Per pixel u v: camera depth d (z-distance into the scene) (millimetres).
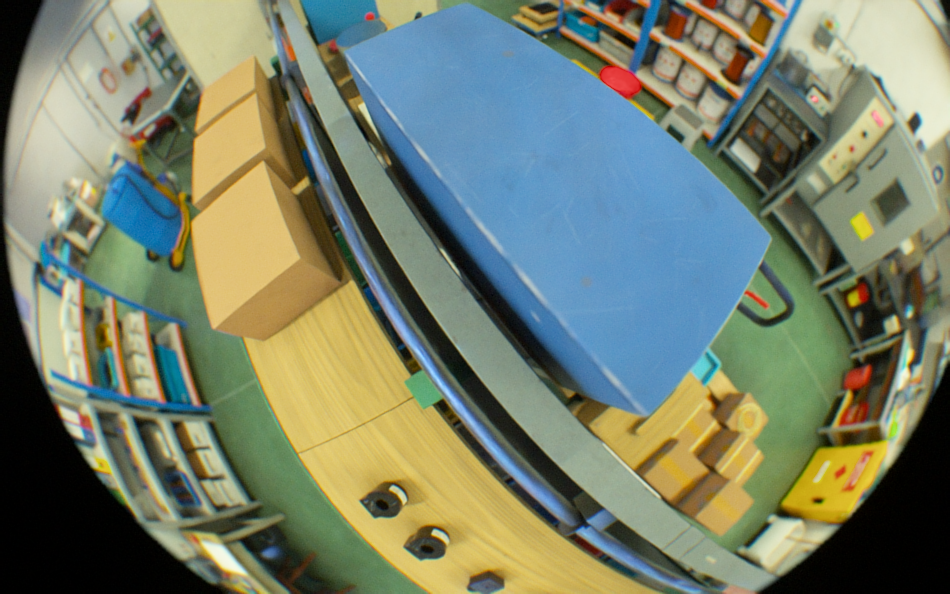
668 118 2197
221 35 1171
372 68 271
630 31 2300
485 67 263
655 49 2635
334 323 359
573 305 157
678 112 2146
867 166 795
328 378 317
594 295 159
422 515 218
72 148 1203
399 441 279
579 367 179
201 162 378
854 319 1094
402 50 285
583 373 180
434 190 252
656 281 161
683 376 129
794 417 963
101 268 1513
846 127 923
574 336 148
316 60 445
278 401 289
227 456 942
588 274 166
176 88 1843
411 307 522
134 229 1230
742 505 409
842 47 943
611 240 176
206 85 1296
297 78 495
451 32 300
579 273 166
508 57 272
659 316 150
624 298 157
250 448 1039
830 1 833
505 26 305
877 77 653
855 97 890
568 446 177
